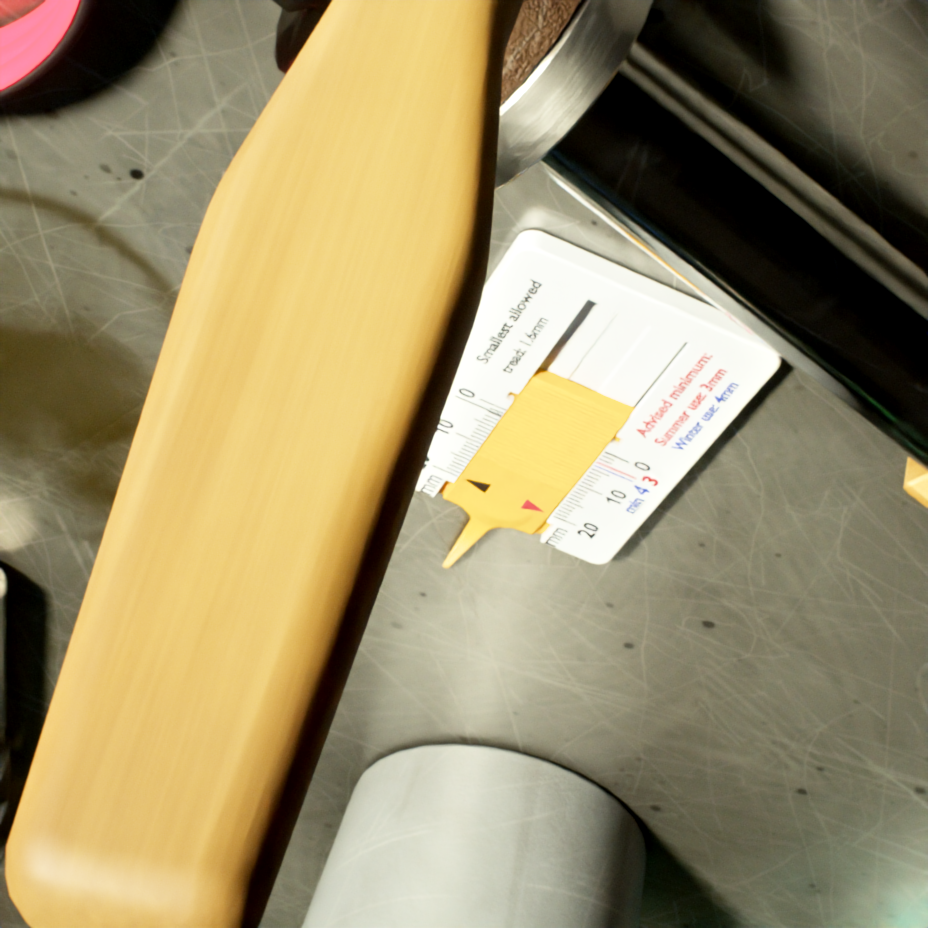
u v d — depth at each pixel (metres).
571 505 0.390
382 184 0.187
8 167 0.361
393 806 0.457
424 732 0.462
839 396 0.318
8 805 0.514
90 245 0.371
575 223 0.344
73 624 0.458
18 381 0.401
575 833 0.453
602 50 0.277
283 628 0.163
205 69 0.336
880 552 0.389
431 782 0.456
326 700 0.163
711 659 0.422
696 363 0.356
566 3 0.274
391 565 0.421
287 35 0.289
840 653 0.413
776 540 0.392
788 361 0.317
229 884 0.152
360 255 0.183
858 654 0.412
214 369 0.176
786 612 0.407
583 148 0.291
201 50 0.333
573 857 0.450
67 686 0.161
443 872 0.441
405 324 0.179
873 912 0.479
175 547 0.166
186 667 0.161
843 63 0.311
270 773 0.157
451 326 0.181
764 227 0.300
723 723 0.437
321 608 0.164
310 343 0.177
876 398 0.315
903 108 0.315
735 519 0.390
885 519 0.382
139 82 0.341
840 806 0.451
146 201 0.360
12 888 0.155
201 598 0.164
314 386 0.175
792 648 0.414
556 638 0.427
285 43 0.288
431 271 0.182
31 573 0.448
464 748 0.460
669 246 0.301
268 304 0.179
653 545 0.400
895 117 0.316
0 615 0.444
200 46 0.333
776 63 0.313
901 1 0.301
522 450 0.381
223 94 0.339
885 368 0.312
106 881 0.152
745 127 0.301
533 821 0.450
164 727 0.158
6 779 0.501
